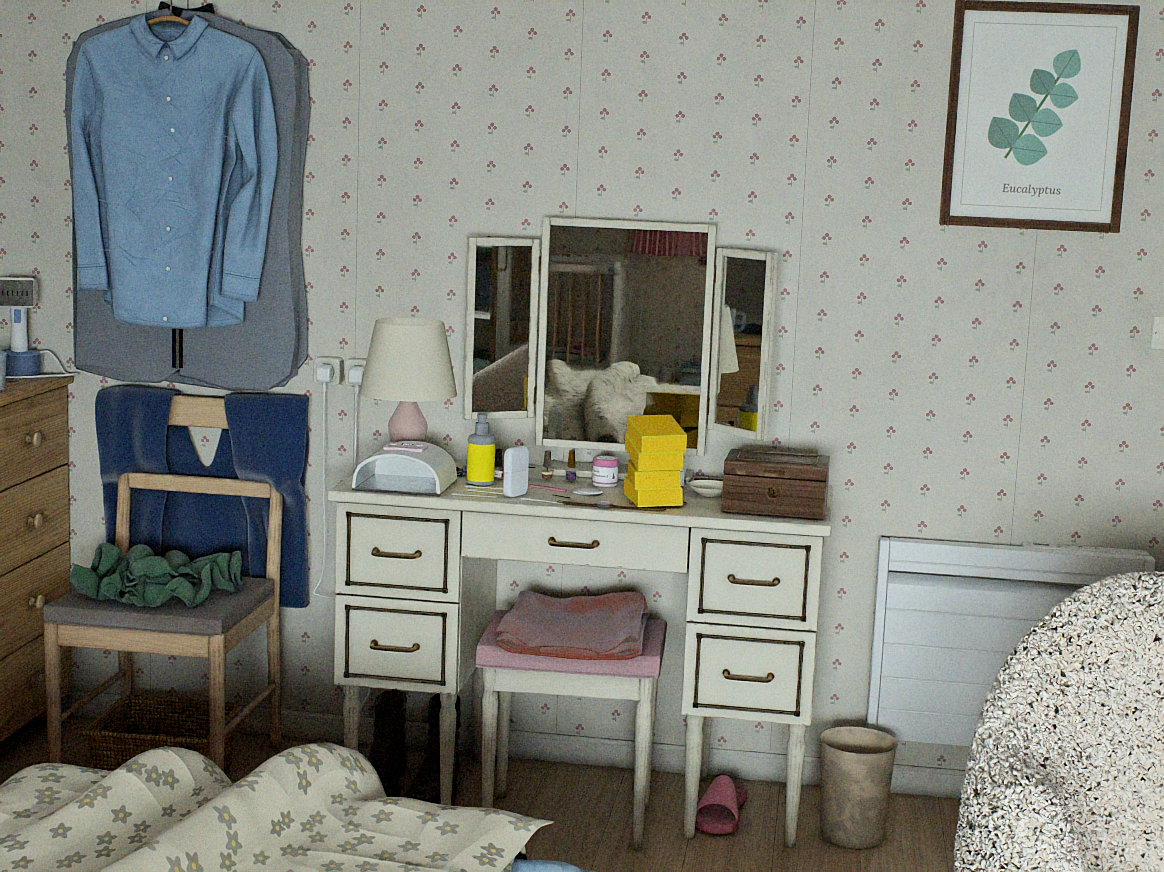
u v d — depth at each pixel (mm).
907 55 3848
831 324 3975
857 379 3988
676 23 3912
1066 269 3875
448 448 4164
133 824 2389
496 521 3721
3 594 3991
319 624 4292
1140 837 2738
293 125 3960
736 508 3675
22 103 4177
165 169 3975
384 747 4042
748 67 3904
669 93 3941
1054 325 3900
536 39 3965
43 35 4140
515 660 3675
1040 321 3903
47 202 4210
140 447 4164
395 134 4052
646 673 3654
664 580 4139
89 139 3983
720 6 3891
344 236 4113
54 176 4196
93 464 4310
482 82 4001
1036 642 2731
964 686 3957
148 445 4159
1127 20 3757
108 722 4063
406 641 3799
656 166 3974
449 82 4012
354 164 4079
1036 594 3909
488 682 3703
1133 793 2727
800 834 3866
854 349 3977
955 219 3877
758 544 3637
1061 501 3965
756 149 3933
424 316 4117
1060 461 3950
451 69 4006
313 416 4201
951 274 3915
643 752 3699
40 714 4362
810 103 3898
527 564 4184
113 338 4113
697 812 3910
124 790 2437
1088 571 3894
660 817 3932
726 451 4063
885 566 3955
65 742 4246
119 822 2383
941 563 3942
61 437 4243
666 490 3698
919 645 3955
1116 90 3785
